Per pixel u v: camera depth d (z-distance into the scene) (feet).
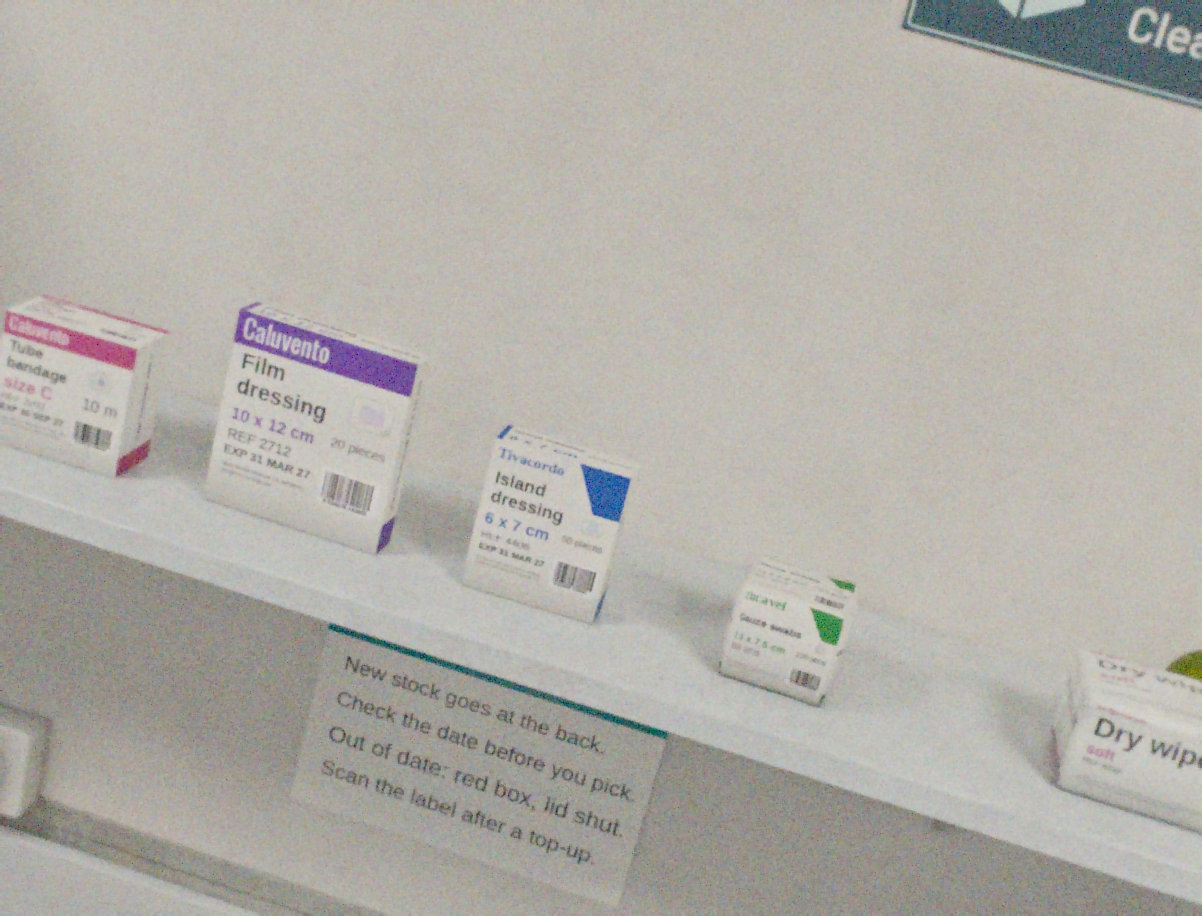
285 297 4.881
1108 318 4.463
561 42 4.560
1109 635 4.663
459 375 4.838
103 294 4.985
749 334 4.652
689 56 4.505
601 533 4.141
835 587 4.175
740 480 4.755
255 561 4.072
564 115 4.605
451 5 4.592
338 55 4.683
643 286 4.676
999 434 4.589
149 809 5.375
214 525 4.206
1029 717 4.336
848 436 4.668
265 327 4.193
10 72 4.875
